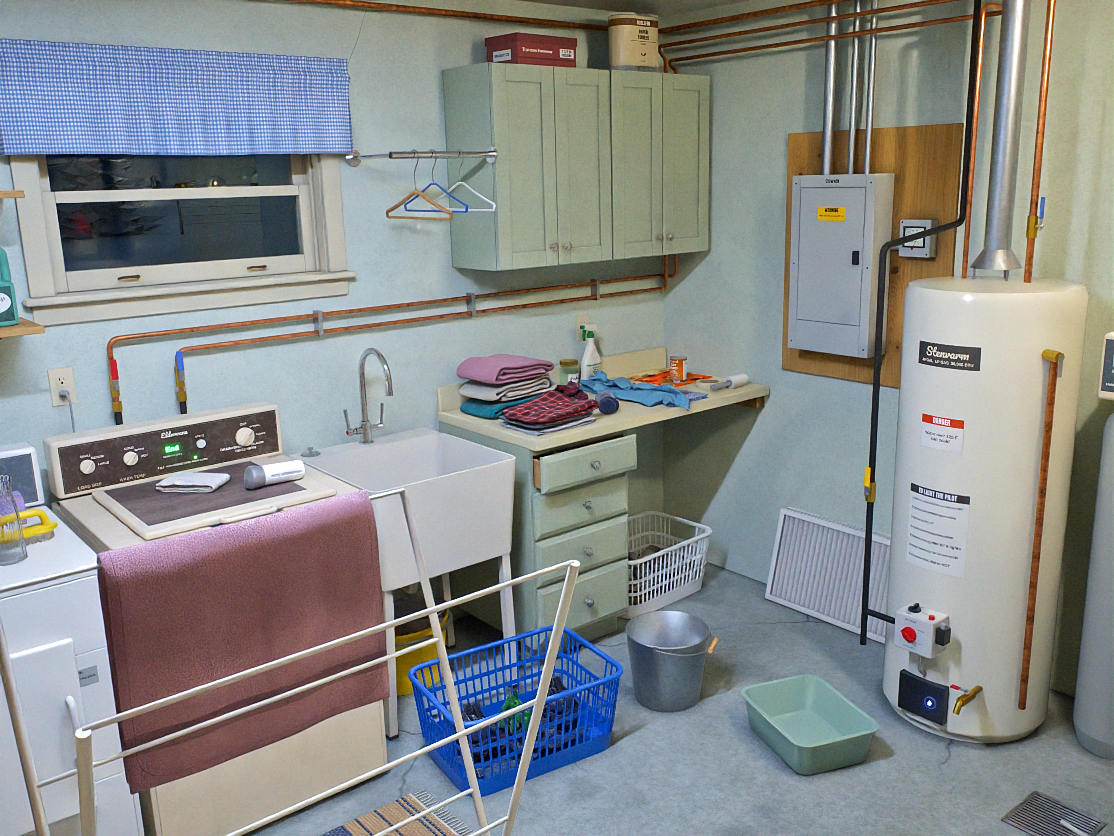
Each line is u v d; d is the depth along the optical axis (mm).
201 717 1412
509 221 3556
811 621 3997
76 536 2523
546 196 3644
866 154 3560
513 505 3551
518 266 3615
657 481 4748
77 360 2997
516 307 3981
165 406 3189
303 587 1484
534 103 3550
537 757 3103
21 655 2244
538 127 3579
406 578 3138
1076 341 2857
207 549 1390
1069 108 3070
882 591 3816
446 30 3615
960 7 3278
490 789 2923
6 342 2866
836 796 2877
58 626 2307
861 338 3625
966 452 2919
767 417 4210
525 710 2897
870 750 3100
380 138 3518
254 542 1431
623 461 3631
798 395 4063
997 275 3335
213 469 3002
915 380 3020
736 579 4428
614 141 3810
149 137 2939
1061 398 2870
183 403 3182
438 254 3752
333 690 1558
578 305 4243
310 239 3480
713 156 4195
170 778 1401
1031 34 3119
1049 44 2775
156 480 2904
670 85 3949
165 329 3149
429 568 3189
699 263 4359
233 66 3068
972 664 3052
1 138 2719
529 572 3545
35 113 2743
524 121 3535
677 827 2759
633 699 3438
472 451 3533
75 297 2926
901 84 3484
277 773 2781
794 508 4178
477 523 3276
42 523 2501
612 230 3888
